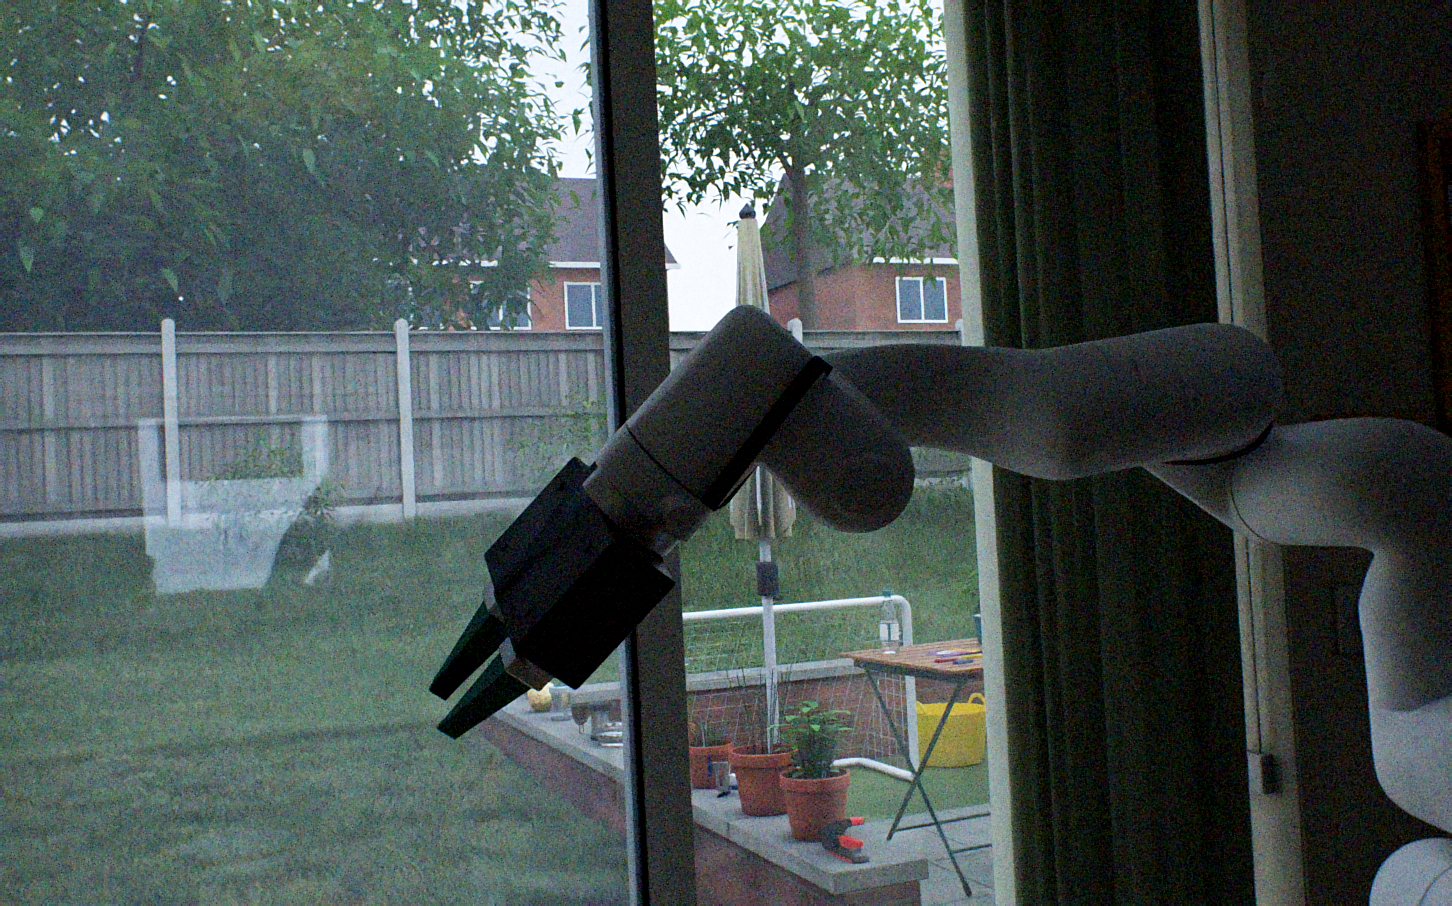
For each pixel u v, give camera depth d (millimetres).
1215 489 1018
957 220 1725
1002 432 923
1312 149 1859
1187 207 1747
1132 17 1771
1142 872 1672
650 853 1598
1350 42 1896
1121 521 1689
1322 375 1843
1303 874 1784
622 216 1629
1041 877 1657
